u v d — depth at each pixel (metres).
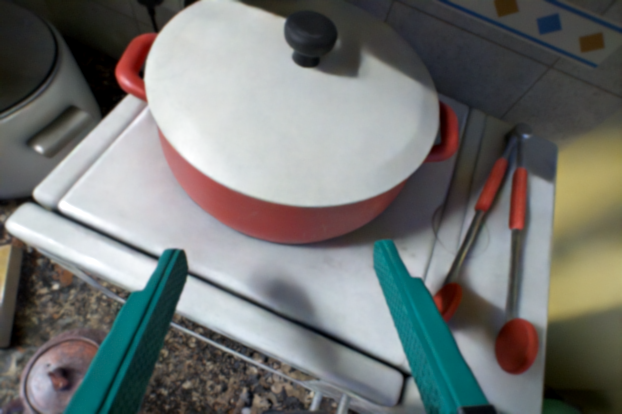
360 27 0.295
